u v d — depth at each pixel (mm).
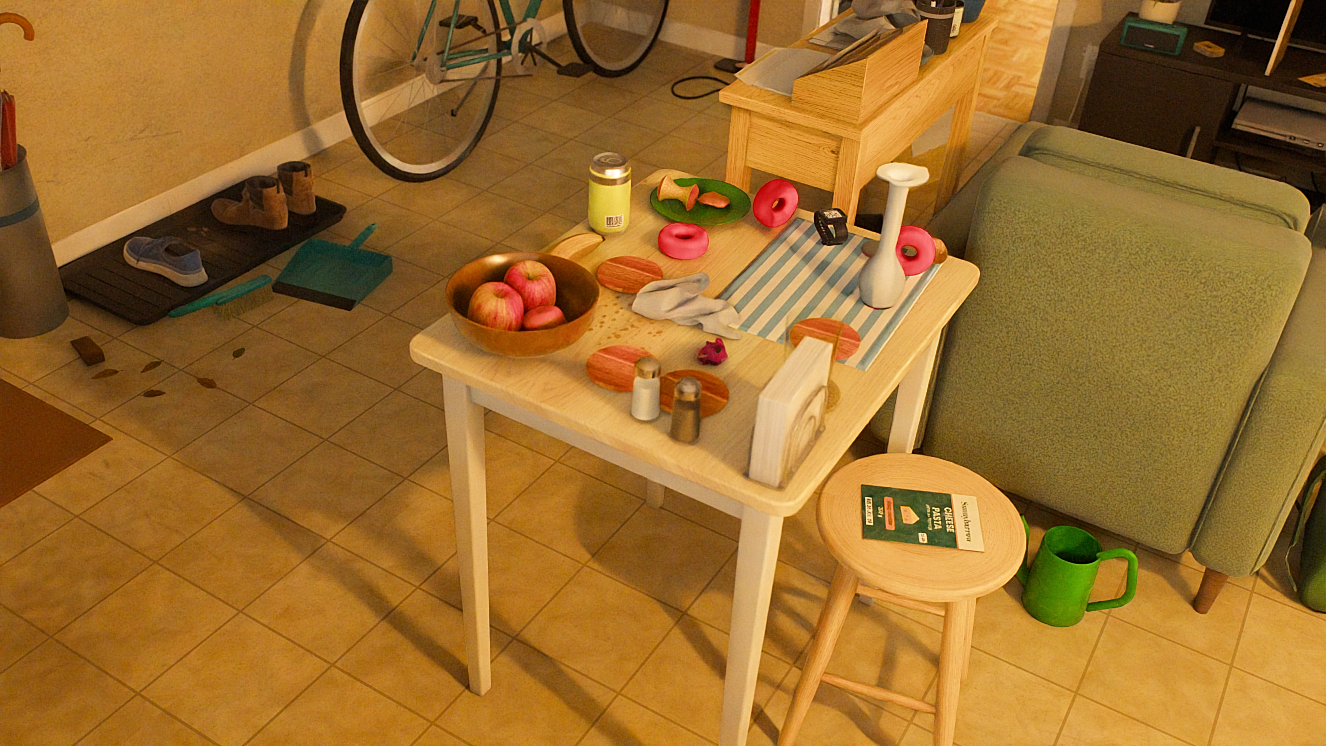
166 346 2887
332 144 3824
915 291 1831
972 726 2091
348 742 1999
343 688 2089
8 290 2800
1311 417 1980
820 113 2215
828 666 2185
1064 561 2209
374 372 2845
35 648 2126
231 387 2769
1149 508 2225
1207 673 2217
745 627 1619
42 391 2721
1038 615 2295
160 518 2408
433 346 1651
